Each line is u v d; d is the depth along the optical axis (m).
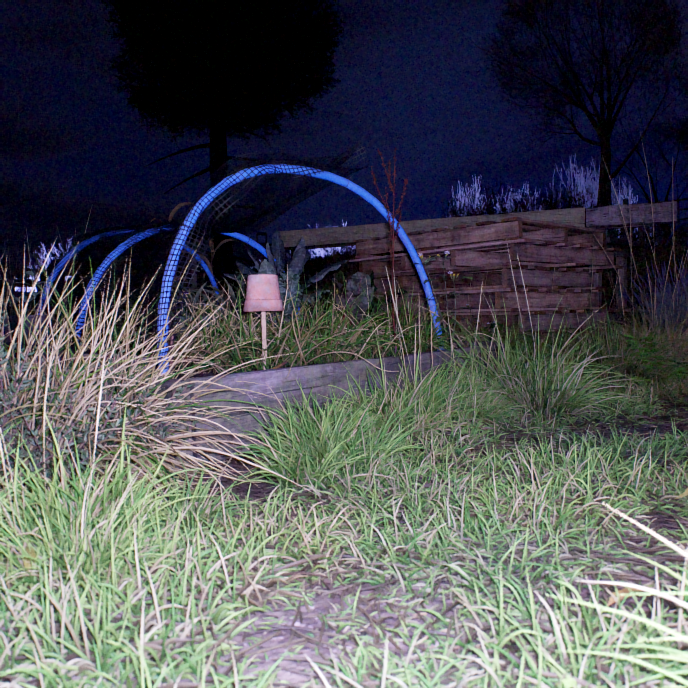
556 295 3.636
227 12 9.785
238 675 0.451
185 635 0.485
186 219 1.476
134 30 10.458
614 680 0.426
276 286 1.367
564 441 1.205
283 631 0.520
